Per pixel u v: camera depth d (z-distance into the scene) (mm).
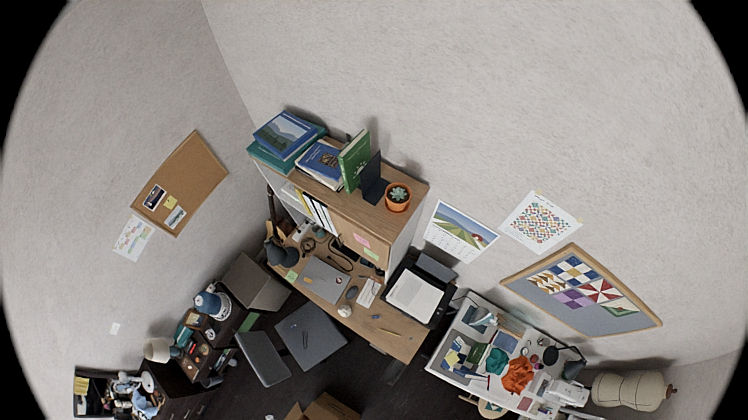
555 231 660
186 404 1221
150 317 1164
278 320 2099
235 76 1008
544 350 1282
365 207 848
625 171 342
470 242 1058
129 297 943
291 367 1905
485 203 795
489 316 1176
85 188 492
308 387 1828
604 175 399
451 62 455
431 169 831
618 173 362
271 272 2254
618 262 526
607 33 171
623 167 341
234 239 1814
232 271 1698
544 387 1036
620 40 160
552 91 357
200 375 1362
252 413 1656
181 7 480
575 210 543
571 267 694
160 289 1216
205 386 1526
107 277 745
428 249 1421
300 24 549
